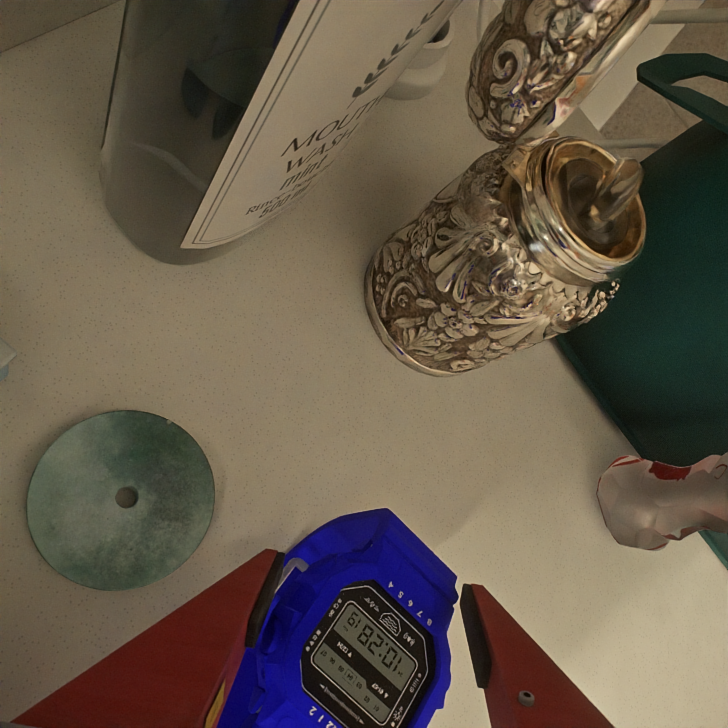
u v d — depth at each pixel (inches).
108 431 7.04
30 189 7.65
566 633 9.67
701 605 11.28
